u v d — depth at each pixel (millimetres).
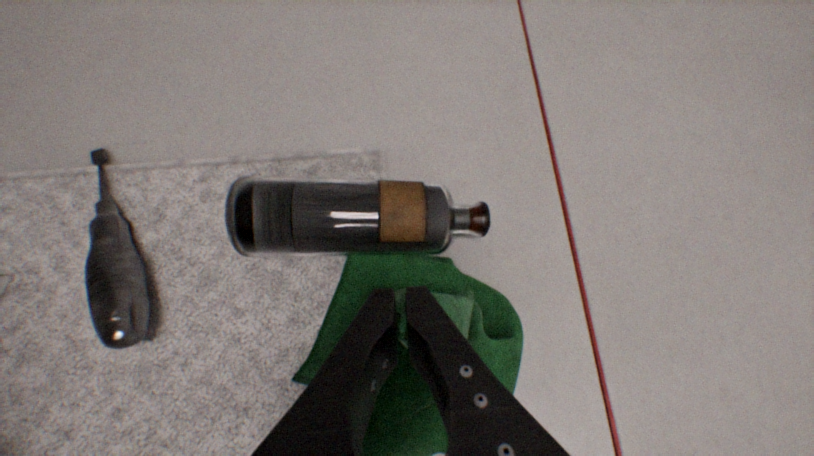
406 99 295
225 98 288
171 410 190
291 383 198
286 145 271
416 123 285
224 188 249
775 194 269
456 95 299
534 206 257
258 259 228
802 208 264
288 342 207
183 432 186
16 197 240
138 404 191
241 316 212
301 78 301
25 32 312
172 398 193
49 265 221
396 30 330
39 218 234
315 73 304
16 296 212
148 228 234
